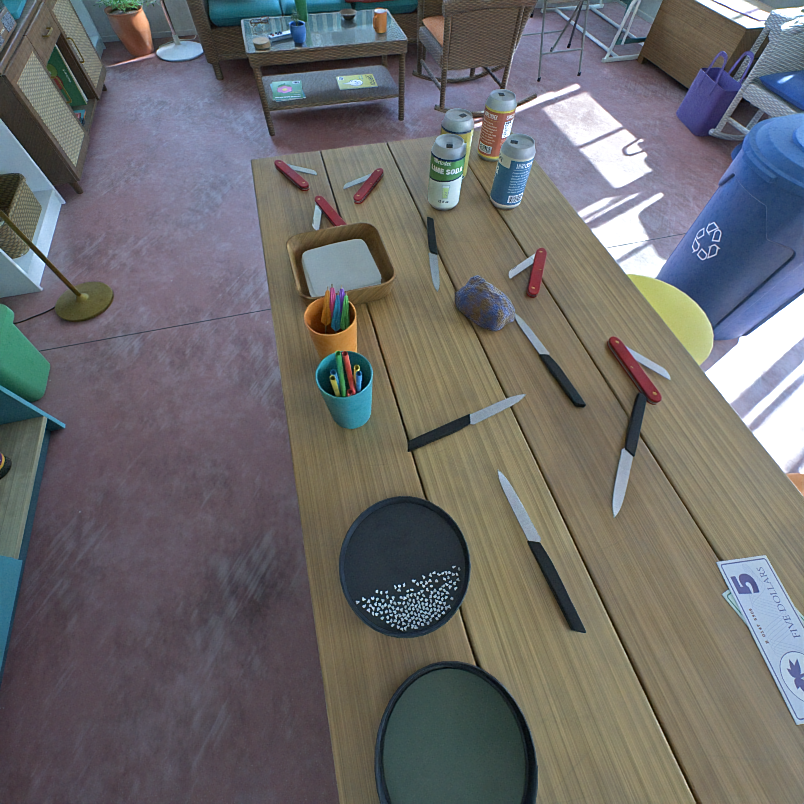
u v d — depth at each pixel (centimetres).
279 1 317.9
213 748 107.1
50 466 147.0
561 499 50.5
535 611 44.0
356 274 67.2
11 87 184.1
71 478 144.8
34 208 203.5
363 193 81.5
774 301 158.2
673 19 304.4
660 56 320.9
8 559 117.0
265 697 112.9
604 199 238.2
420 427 55.4
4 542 123.0
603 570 46.3
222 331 181.3
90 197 231.0
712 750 38.1
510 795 35.9
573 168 254.9
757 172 131.2
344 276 67.1
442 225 78.4
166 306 188.5
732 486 51.8
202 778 104.0
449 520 47.7
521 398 57.9
